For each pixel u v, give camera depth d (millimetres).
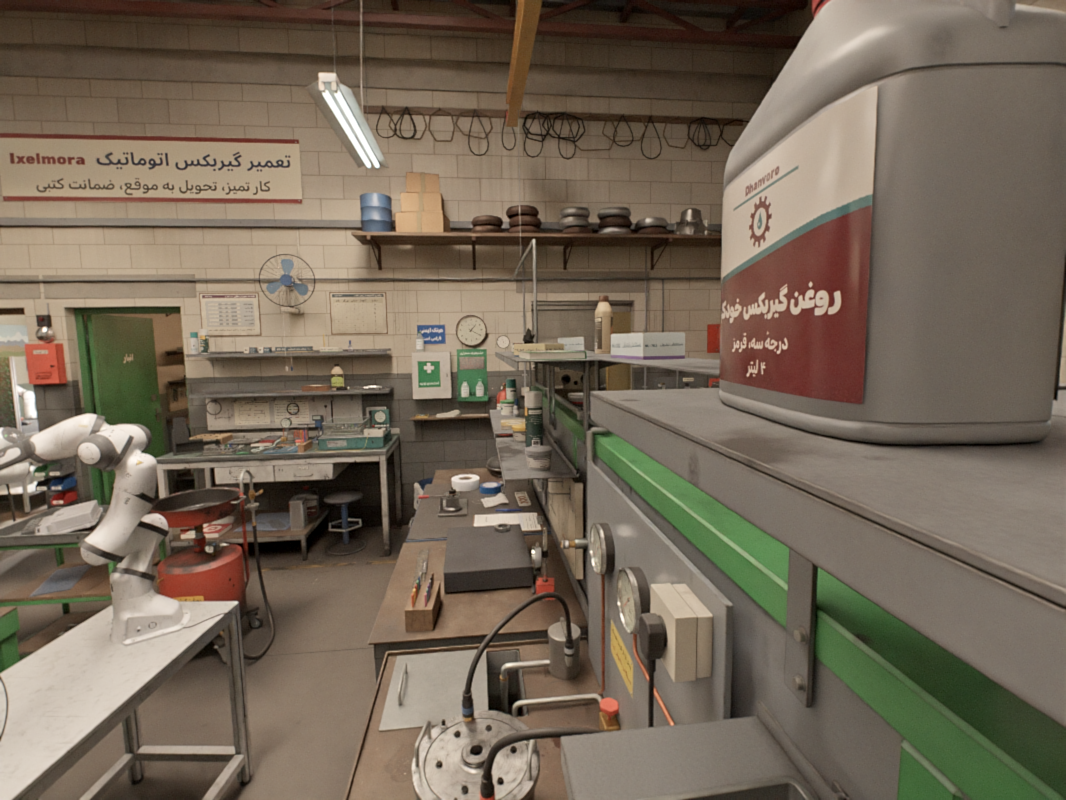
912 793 363
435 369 4379
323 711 2275
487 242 4271
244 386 4348
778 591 524
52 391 4179
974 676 369
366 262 4361
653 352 1259
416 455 4573
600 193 4529
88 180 4048
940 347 210
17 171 3985
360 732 2148
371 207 3959
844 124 223
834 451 213
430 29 3845
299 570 3716
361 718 2229
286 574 3654
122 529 1560
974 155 202
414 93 4271
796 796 385
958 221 205
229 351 4270
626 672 970
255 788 1879
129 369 4762
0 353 7249
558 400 2058
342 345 4406
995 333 209
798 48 291
